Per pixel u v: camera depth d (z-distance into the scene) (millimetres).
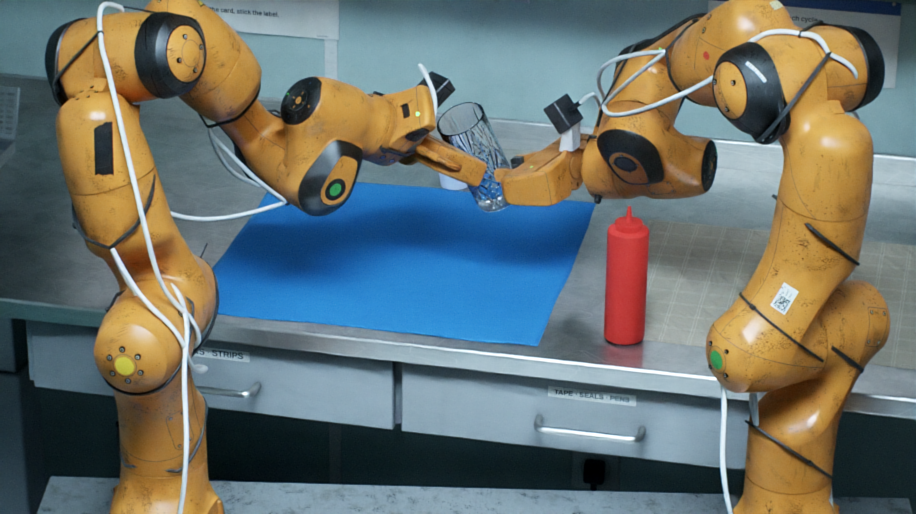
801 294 2976
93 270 3558
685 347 3353
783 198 2956
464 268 3575
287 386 3448
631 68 3321
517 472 4325
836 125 2909
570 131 3425
